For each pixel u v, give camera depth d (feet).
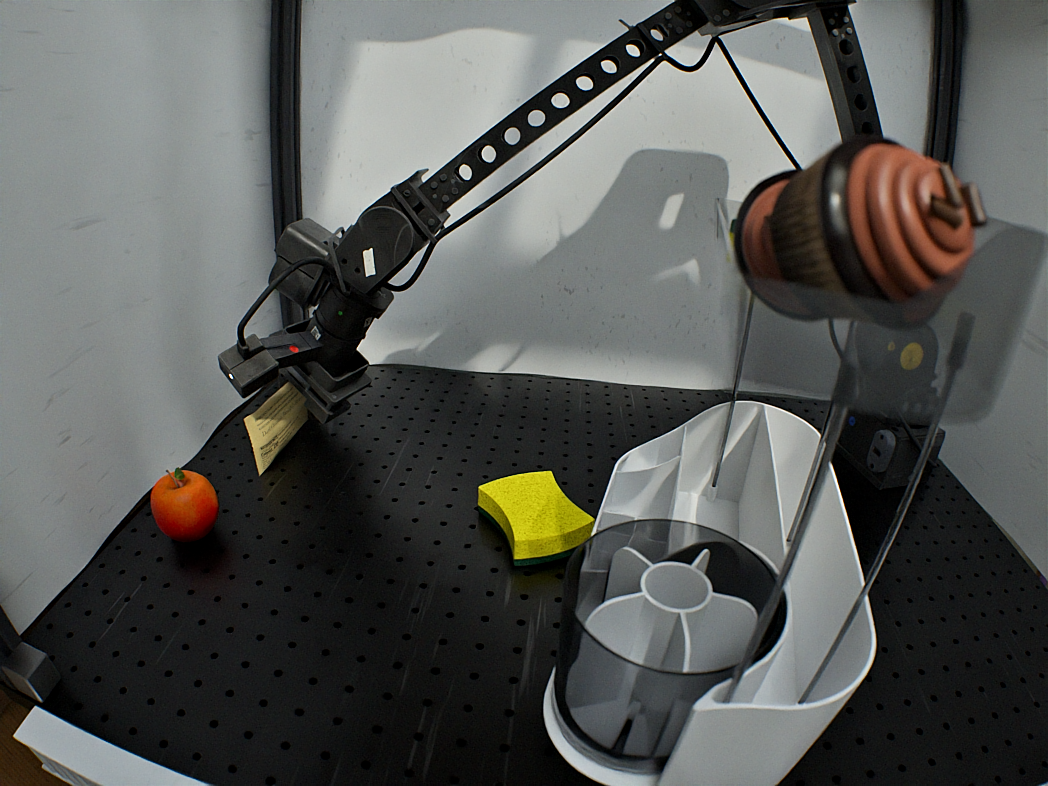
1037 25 1.111
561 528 1.435
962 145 1.728
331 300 1.721
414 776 0.877
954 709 0.904
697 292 2.295
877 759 0.840
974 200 0.389
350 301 1.700
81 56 1.020
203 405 1.890
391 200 1.558
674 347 2.408
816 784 0.818
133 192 1.353
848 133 1.426
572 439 2.039
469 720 1.003
